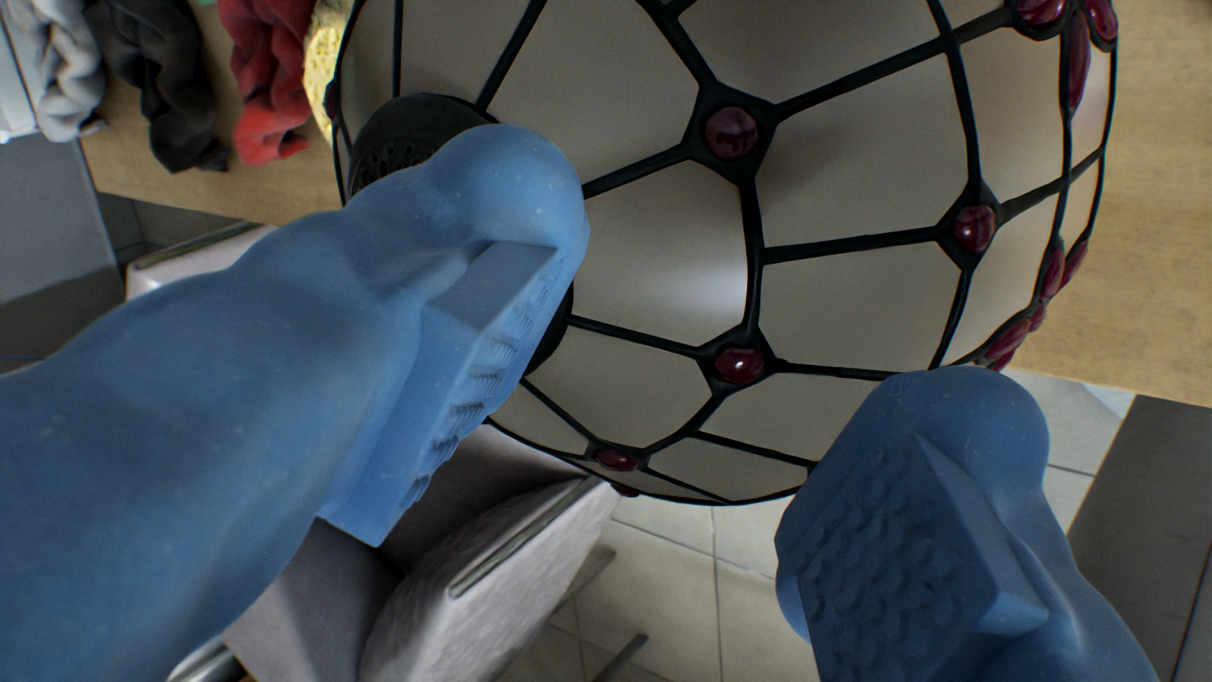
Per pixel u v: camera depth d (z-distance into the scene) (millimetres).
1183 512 583
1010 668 83
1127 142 386
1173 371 409
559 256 103
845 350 186
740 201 169
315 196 753
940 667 85
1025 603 82
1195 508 585
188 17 749
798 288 177
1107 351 423
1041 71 184
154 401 57
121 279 2886
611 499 1446
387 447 83
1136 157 386
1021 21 178
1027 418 103
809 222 171
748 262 173
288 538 70
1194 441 653
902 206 173
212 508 53
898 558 98
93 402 55
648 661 2154
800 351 185
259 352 64
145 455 52
